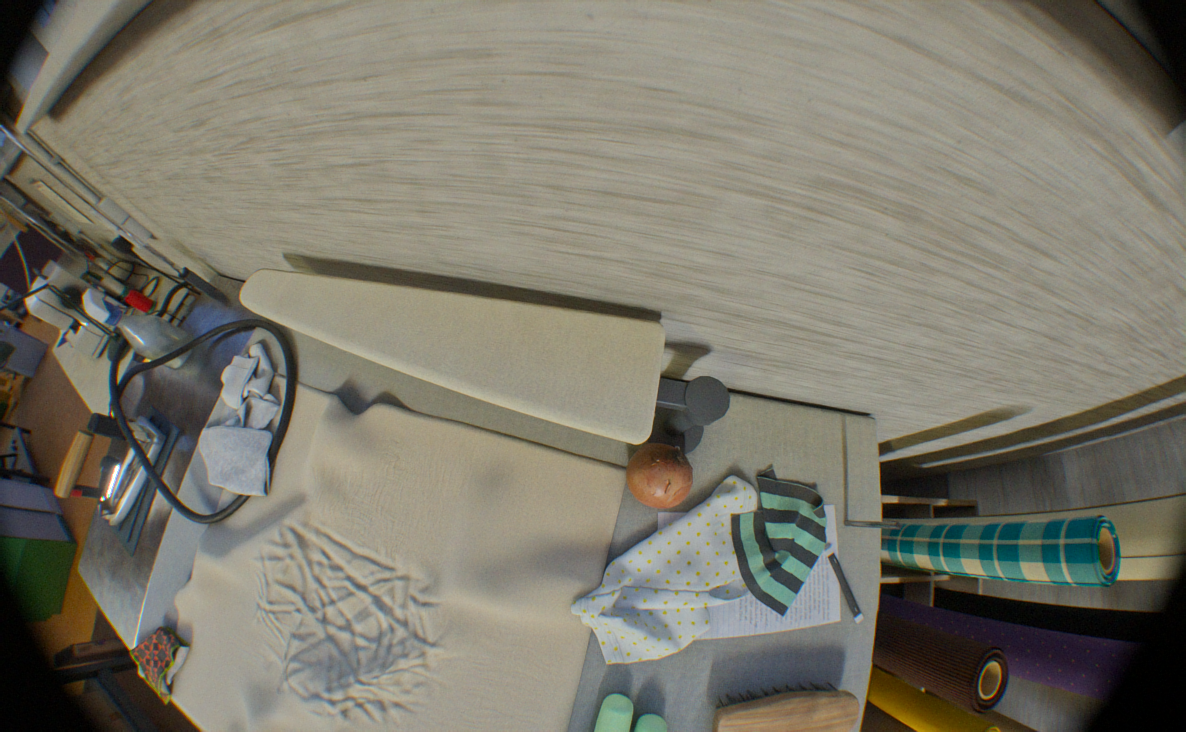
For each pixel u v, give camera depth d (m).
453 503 0.356
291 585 0.284
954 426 0.388
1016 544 0.212
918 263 0.170
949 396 0.310
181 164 0.226
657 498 0.309
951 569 0.293
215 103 0.158
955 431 0.406
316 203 0.260
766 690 0.250
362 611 0.289
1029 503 0.427
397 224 0.269
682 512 0.356
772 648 0.274
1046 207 0.100
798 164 0.146
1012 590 0.386
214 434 0.353
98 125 0.167
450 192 0.222
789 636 0.278
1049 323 0.159
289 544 0.300
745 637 0.283
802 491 0.358
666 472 0.313
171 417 0.387
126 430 0.282
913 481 0.821
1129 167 0.057
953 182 0.118
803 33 0.094
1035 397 0.253
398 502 0.355
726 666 0.268
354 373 0.436
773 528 0.328
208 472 0.331
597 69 0.130
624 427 0.243
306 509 0.324
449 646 0.268
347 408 0.393
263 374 0.425
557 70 0.134
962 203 0.125
